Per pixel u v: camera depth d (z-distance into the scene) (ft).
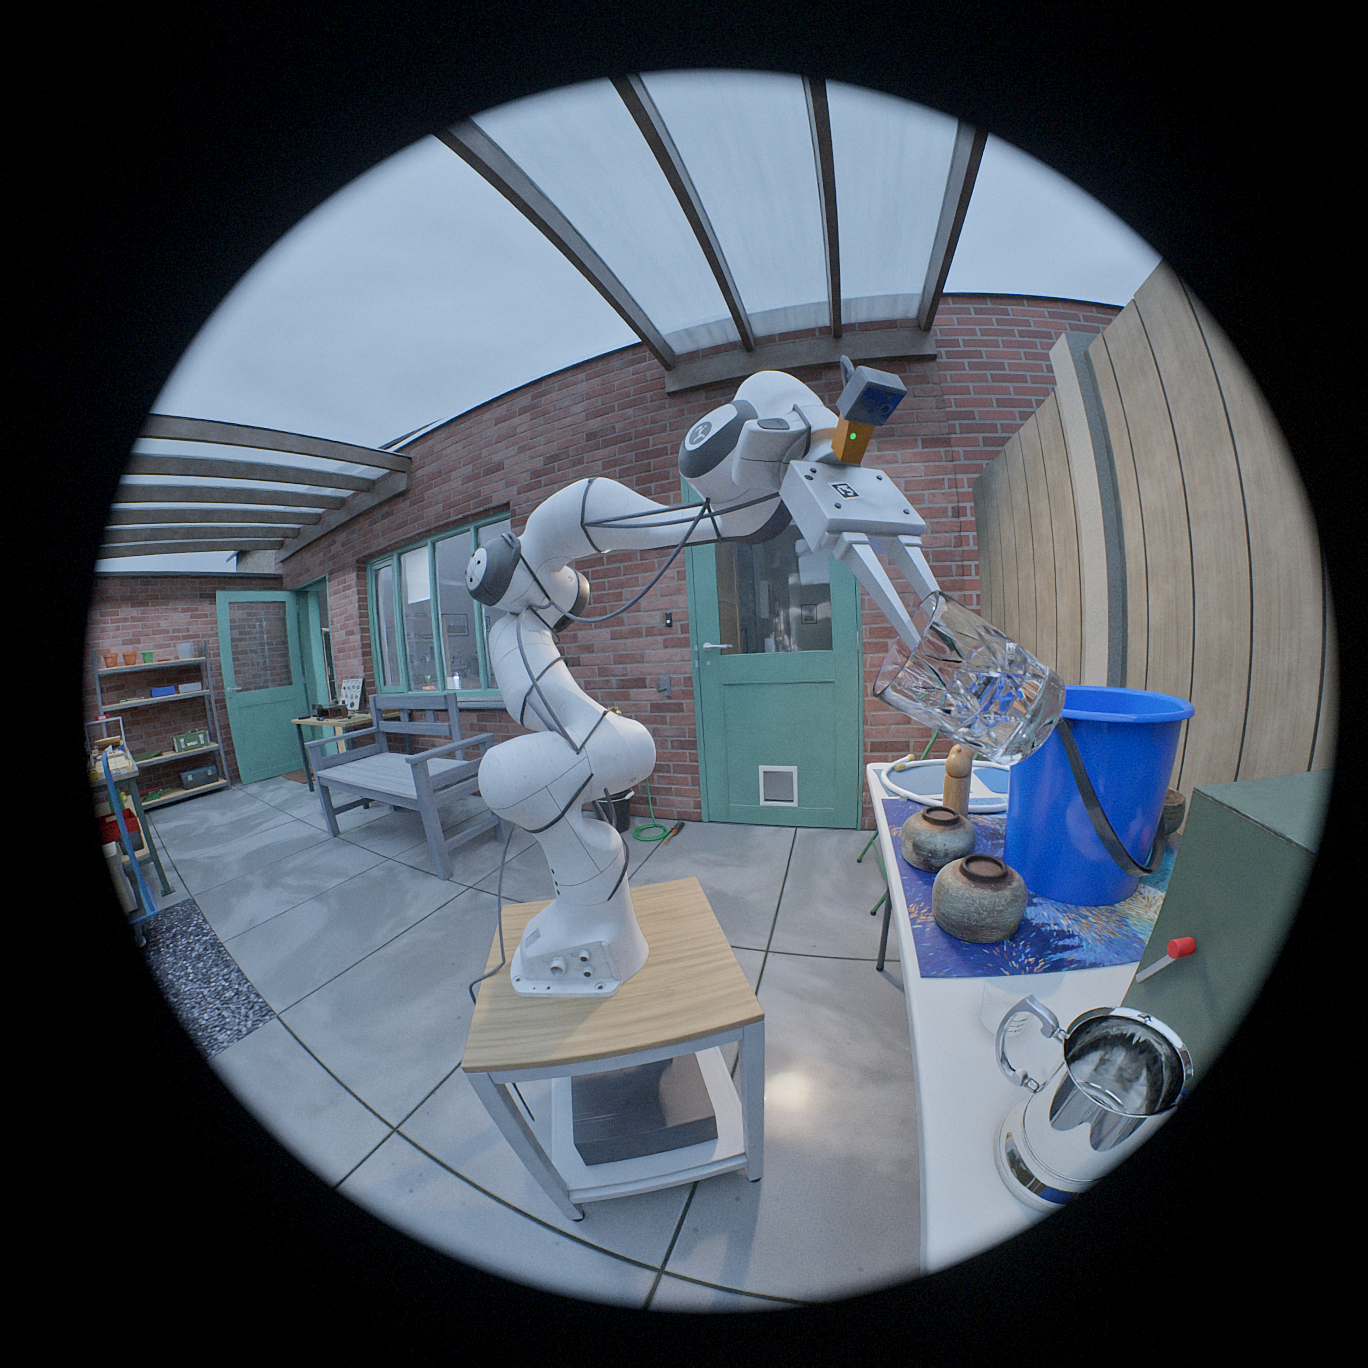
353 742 8.363
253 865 5.274
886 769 3.274
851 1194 1.589
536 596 2.025
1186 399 1.299
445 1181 1.534
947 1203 0.458
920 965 1.240
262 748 10.492
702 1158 1.705
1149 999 0.688
